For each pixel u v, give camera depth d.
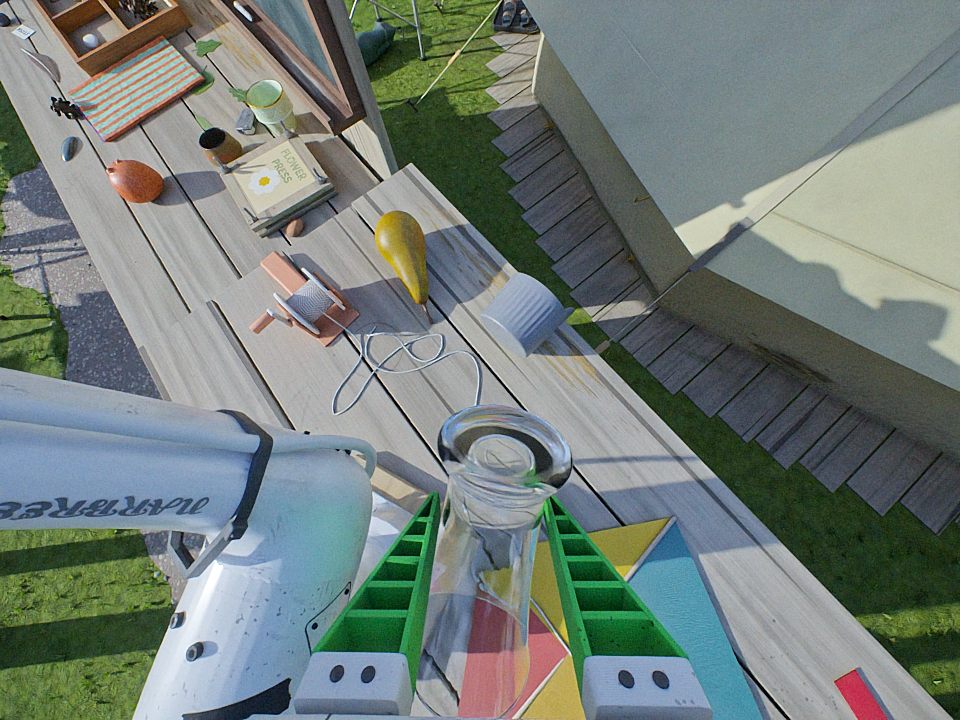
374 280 0.530
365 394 0.479
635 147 1.070
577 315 1.442
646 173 1.051
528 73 1.845
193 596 0.156
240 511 0.135
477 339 0.493
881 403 1.171
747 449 1.257
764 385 1.315
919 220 0.767
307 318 0.458
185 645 0.148
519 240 1.560
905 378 1.035
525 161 1.681
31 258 1.689
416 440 0.457
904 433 1.238
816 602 0.382
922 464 1.207
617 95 1.101
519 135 1.728
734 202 0.904
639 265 1.486
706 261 0.949
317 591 0.163
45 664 1.190
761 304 1.112
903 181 0.757
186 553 0.160
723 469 1.242
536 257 1.531
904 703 0.354
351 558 0.179
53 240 1.713
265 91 0.747
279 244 0.701
